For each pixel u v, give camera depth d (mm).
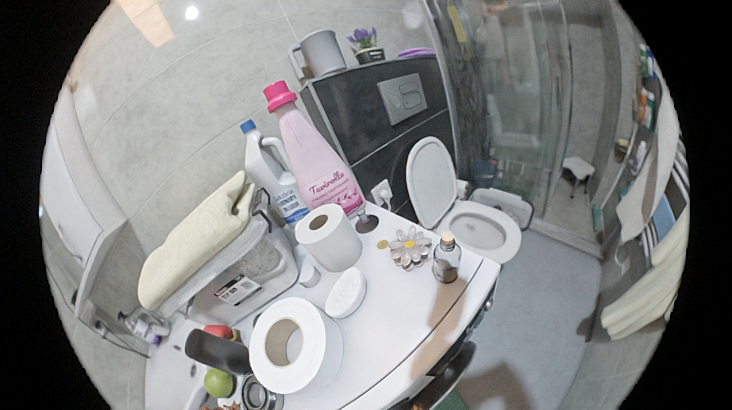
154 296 132
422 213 758
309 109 480
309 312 212
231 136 389
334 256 291
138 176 221
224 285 230
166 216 310
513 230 604
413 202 703
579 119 636
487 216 740
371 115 532
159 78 177
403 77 537
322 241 266
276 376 138
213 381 124
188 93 260
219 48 258
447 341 161
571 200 818
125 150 169
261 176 385
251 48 316
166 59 164
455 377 207
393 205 738
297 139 311
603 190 512
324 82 404
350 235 307
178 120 269
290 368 147
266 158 383
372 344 193
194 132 313
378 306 239
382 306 237
